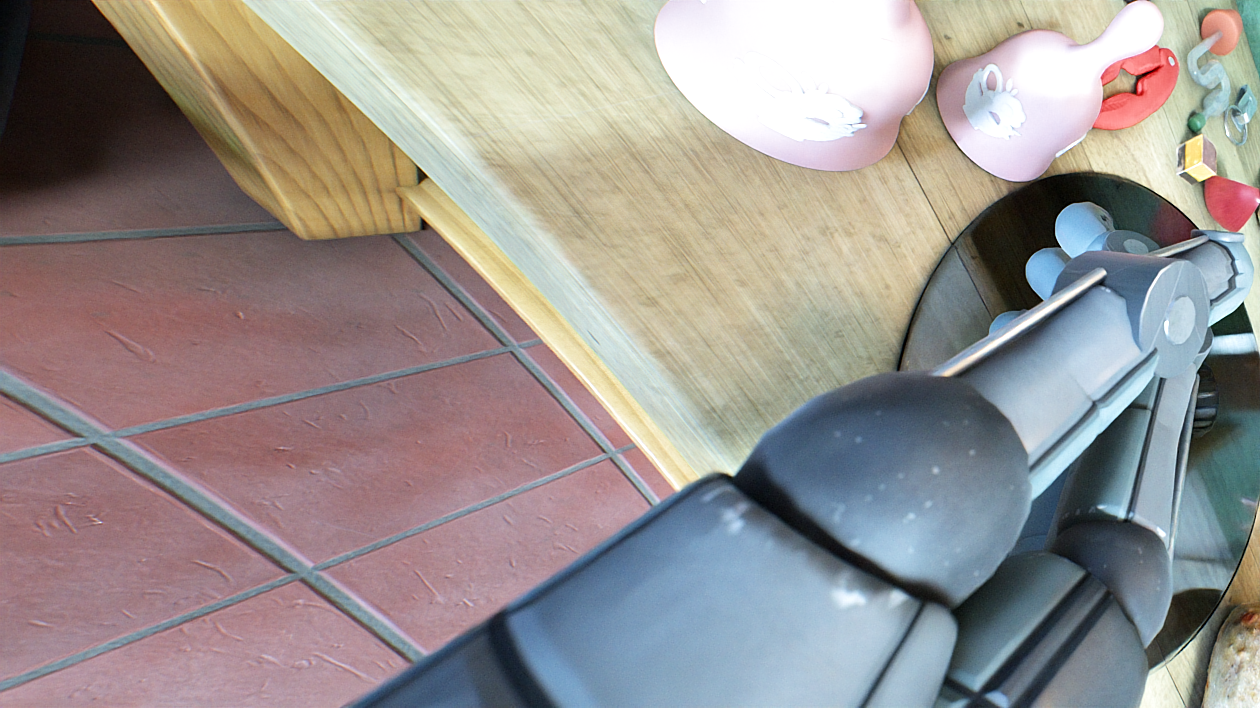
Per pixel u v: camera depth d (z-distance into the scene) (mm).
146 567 465
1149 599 65
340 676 505
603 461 616
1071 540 68
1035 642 52
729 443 149
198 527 477
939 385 51
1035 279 148
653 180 146
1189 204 385
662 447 547
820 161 175
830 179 181
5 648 440
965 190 225
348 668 507
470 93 128
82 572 454
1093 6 327
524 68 134
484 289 578
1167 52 370
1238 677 278
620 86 145
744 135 161
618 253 139
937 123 219
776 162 169
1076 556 65
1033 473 54
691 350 146
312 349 514
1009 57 201
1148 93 342
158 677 465
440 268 563
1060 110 209
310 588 500
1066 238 130
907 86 158
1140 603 64
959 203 221
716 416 147
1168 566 71
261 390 498
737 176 161
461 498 550
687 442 150
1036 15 282
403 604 525
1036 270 147
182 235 491
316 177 429
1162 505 77
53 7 486
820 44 138
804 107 152
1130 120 318
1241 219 379
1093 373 64
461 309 567
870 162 190
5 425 448
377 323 536
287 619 493
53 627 448
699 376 146
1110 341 67
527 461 580
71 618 451
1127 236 129
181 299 486
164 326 481
